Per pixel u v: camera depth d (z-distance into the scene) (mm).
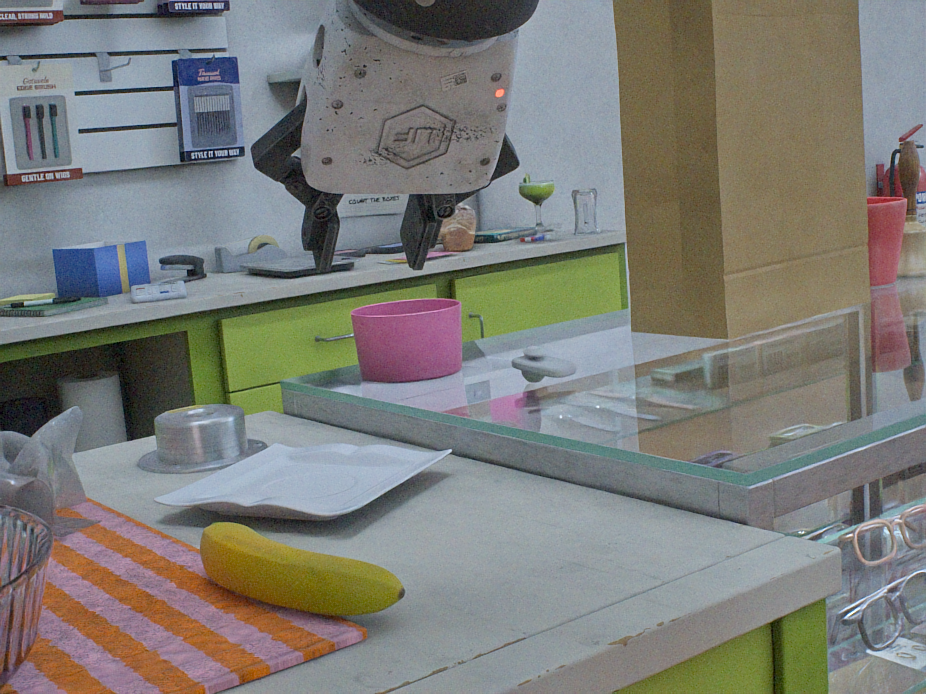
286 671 611
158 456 1041
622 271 3077
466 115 636
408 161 650
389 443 1048
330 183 650
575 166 3511
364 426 1097
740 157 1214
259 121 2919
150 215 2778
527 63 3379
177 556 785
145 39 2716
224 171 2876
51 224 2648
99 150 2675
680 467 811
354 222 3095
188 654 628
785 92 1258
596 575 706
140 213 2764
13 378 2616
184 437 1016
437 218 709
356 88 608
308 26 2975
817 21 1288
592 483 879
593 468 876
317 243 710
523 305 2871
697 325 1243
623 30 1253
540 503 848
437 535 799
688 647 646
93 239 2705
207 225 2862
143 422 2711
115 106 2688
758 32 1224
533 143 3414
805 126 1281
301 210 3004
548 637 626
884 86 4330
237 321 2443
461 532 801
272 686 595
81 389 2477
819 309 1316
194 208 2840
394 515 848
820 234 1311
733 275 1220
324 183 649
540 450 917
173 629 663
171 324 2383
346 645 634
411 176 659
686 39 1207
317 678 600
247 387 2468
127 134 2709
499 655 609
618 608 656
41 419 2475
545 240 2962
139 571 762
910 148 1540
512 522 813
